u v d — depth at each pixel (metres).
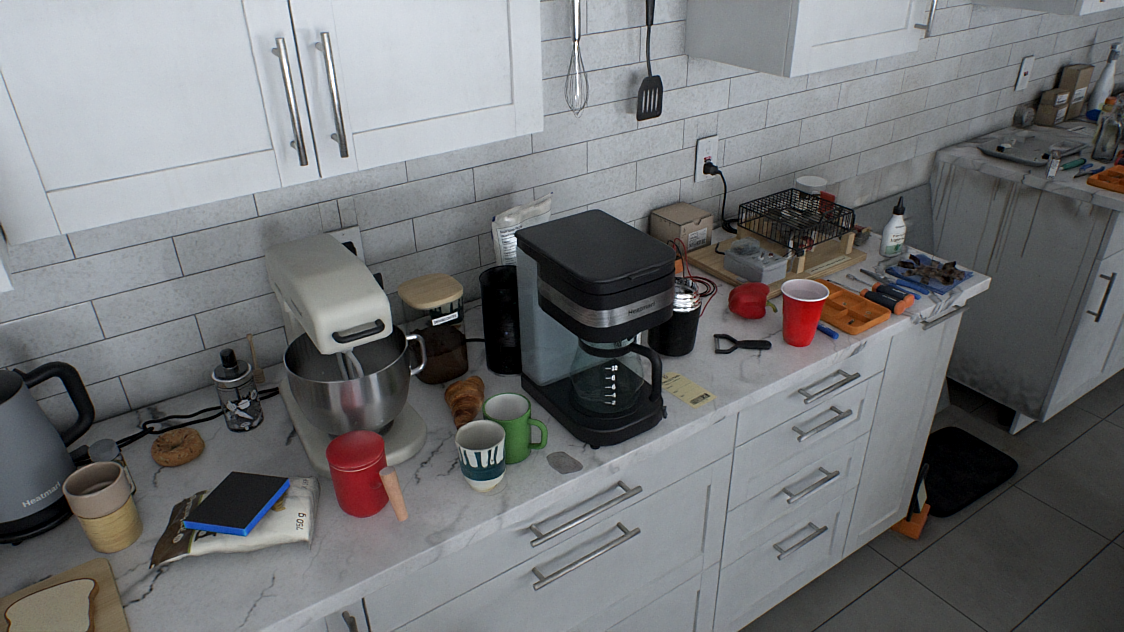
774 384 1.515
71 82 0.940
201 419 1.435
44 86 0.927
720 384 1.510
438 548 1.167
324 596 1.086
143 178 1.020
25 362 1.332
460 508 1.230
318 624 1.152
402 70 1.168
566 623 1.539
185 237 1.397
